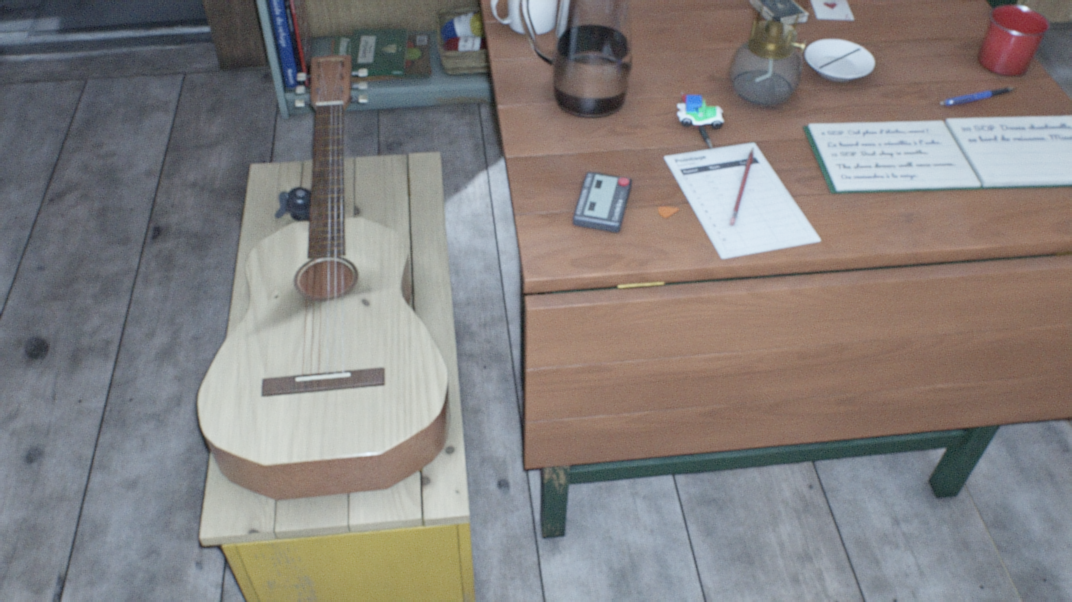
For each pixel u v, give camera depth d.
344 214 1.561
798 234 1.253
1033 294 1.287
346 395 1.312
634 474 1.662
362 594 1.416
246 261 1.490
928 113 1.448
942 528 1.791
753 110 1.445
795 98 1.469
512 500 1.823
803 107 1.453
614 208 1.259
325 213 1.561
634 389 1.335
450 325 1.524
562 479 1.625
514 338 2.105
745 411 1.406
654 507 1.816
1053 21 3.076
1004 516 1.810
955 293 1.266
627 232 1.252
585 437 1.406
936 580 1.718
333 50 2.723
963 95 1.483
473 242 2.317
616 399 1.347
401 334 1.390
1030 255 1.350
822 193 1.313
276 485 1.270
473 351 2.079
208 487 1.311
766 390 1.374
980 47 1.539
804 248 1.236
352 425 1.277
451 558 1.369
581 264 1.209
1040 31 1.507
